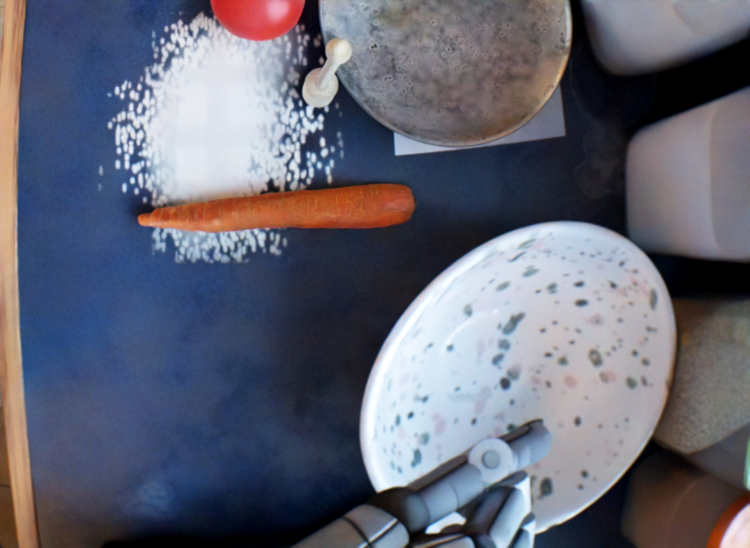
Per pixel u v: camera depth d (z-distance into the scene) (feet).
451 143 1.121
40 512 0.950
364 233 1.143
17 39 1.333
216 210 1.119
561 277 0.980
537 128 1.177
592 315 0.944
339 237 1.144
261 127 1.229
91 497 0.966
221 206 1.123
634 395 0.780
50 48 1.319
